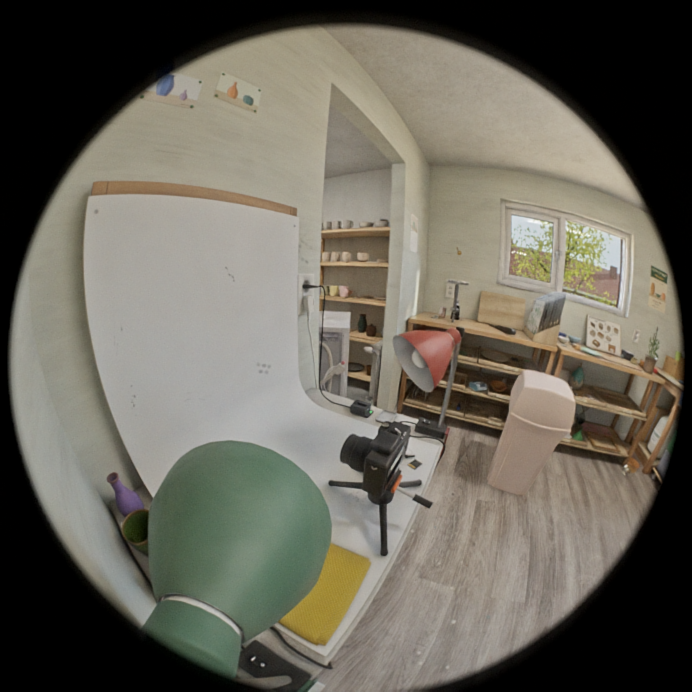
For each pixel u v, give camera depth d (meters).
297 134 0.552
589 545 0.652
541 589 0.557
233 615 0.060
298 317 0.804
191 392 0.476
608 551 0.534
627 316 1.246
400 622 0.593
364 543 0.355
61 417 0.231
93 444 0.294
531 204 1.537
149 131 0.226
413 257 1.803
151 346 0.376
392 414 0.778
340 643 0.182
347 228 2.245
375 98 0.822
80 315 0.254
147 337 0.365
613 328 1.349
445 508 1.189
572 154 0.808
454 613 0.593
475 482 1.361
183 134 0.292
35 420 0.118
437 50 0.417
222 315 0.513
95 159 0.164
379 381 1.947
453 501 1.233
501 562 0.787
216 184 0.420
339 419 0.739
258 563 0.090
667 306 0.869
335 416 0.754
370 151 1.713
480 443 1.751
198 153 0.347
